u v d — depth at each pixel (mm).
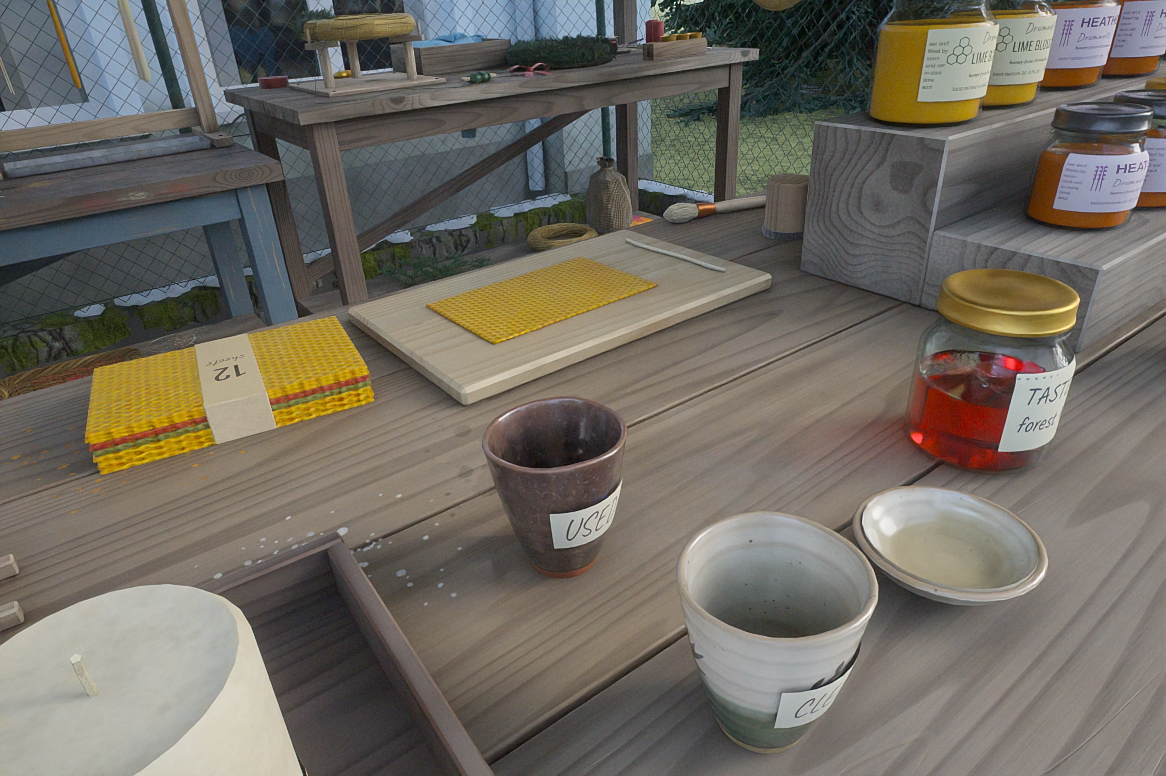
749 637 213
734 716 243
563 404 343
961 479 386
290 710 276
